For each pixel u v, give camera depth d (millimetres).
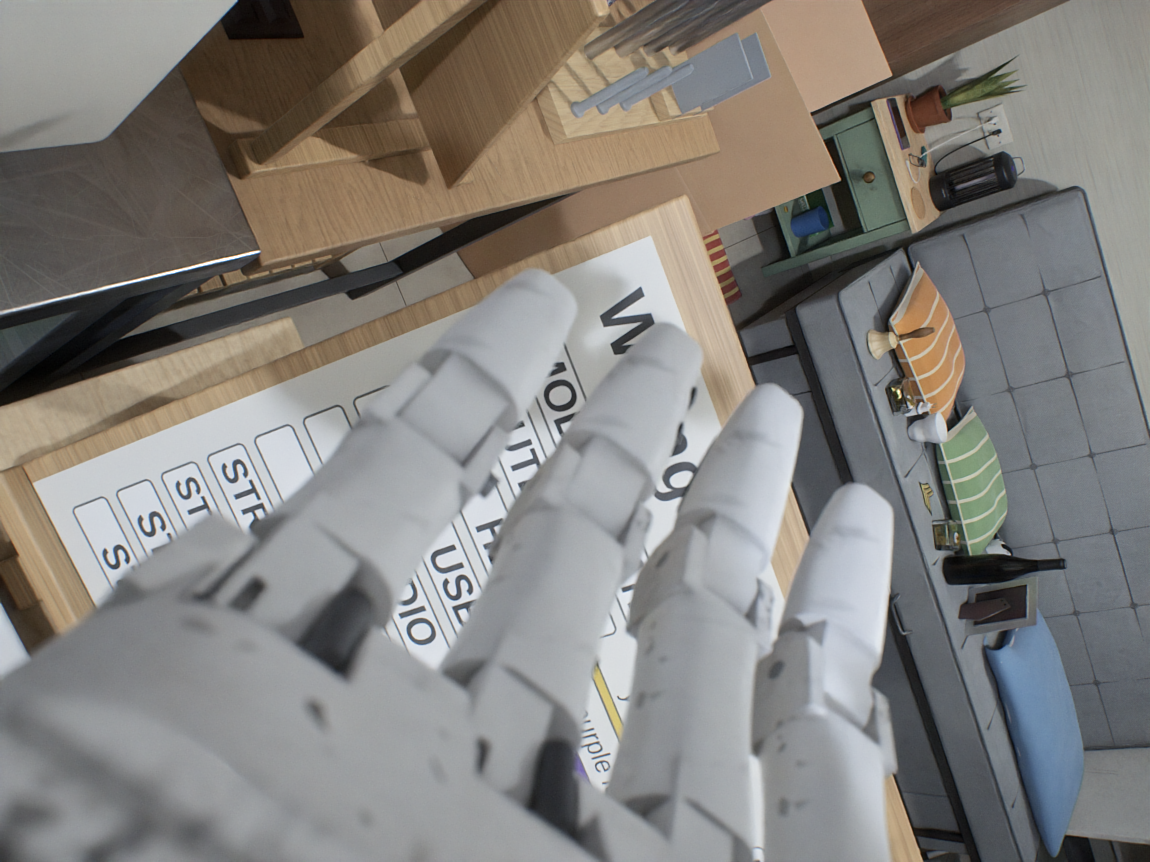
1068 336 2453
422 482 79
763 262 2787
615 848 54
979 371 2581
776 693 103
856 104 2768
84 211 437
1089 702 2766
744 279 2664
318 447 352
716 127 1316
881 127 2378
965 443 2345
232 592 56
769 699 103
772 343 2325
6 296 403
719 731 81
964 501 2321
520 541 86
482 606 78
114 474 367
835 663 106
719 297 319
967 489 2315
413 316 335
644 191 1446
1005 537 2716
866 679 108
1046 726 2367
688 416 330
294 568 62
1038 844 2498
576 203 1525
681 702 82
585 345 329
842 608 111
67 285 425
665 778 73
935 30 2065
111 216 448
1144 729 2722
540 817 57
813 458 2383
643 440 107
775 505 116
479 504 349
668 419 112
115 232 448
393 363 340
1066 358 2476
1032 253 2423
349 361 342
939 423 2265
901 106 2528
